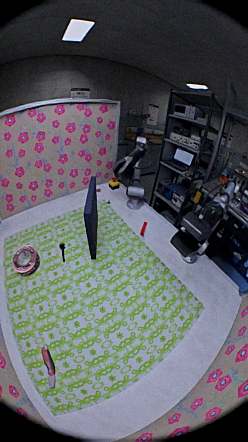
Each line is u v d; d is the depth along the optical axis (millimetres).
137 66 1867
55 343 268
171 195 1778
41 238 600
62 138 675
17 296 352
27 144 551
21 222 663
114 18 392
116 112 778
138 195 812
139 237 683
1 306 291
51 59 1065
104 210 820
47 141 625
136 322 370
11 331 236
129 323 366
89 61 1456
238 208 1004
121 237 669
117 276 508
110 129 839
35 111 473
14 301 331
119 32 683
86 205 420
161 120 3356
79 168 873
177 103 1267
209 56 721
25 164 605
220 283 475
